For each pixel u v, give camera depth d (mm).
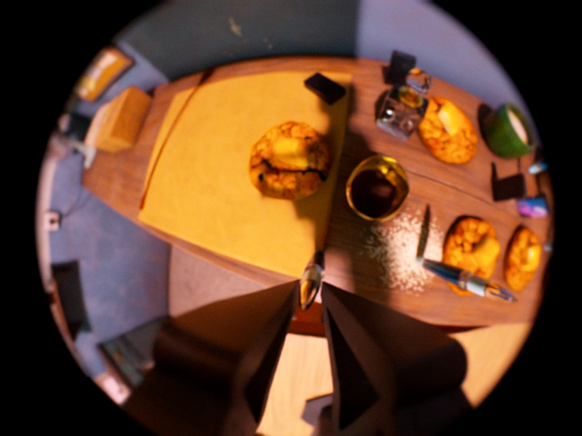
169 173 242
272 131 184
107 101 299
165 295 1279
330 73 187
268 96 205
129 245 879
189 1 82
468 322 136
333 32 147
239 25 146
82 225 507
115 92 265
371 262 174
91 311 530
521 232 107
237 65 224
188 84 251
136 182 272
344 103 183
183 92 251
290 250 193
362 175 178
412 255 163
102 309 622
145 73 226
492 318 123
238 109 216
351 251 179
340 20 123
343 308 51
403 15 83
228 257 211
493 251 105
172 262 1308
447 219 154
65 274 360
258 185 186
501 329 146
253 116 209
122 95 213
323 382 230
